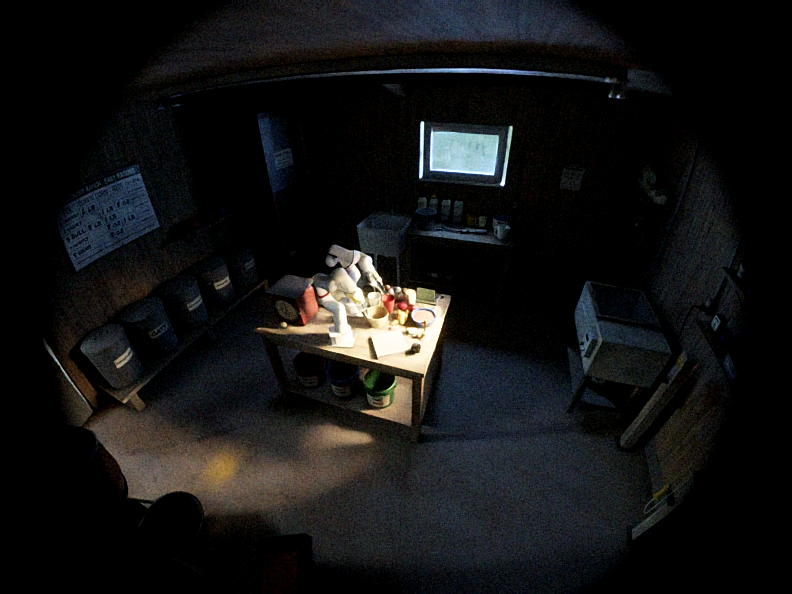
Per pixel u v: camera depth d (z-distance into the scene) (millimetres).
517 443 2323
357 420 2518
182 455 2218
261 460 2223
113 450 2184
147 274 2831
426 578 1619
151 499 1909
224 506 1931
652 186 2494
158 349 2719
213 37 562
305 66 1300
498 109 3029
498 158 3259
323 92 3468
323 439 2378
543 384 2788
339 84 1288
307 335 2123
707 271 1833
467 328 3450
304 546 1386
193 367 2985
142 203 2623
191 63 872
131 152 2416
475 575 1621
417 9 490
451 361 3044
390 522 1887
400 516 1917
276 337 2111
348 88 3362
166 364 2728
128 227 2542
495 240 3318
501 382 2821
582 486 2015
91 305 2343
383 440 2371
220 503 1945
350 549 1753
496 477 2113
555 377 2851
